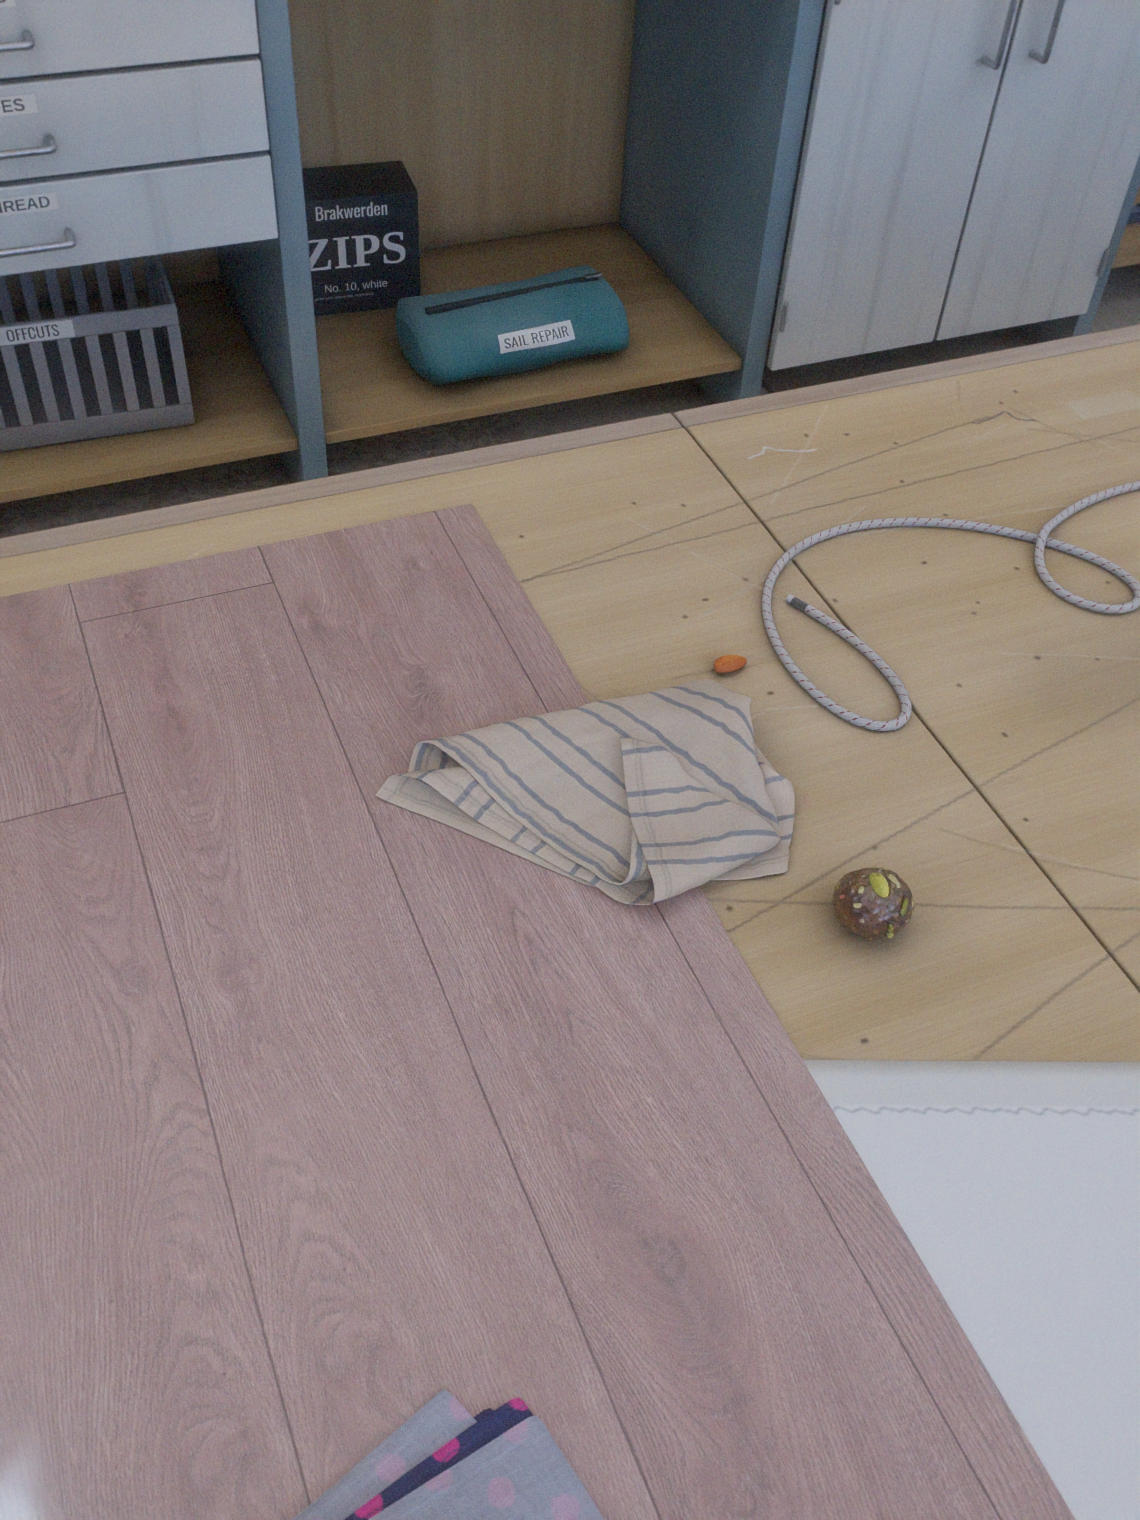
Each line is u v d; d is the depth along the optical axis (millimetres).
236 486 2326
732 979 715
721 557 954
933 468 1038
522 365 2304
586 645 886
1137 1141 664
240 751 808
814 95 2095
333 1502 536
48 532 940
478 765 790
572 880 754
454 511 973
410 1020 690
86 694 834
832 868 770
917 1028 702
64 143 1742
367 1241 612
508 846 767
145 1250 604
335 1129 648
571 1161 642
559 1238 617
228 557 927
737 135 2244
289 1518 535
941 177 2271
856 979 720
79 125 1734
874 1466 558
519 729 810
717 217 2368
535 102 2510
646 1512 543
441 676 859
